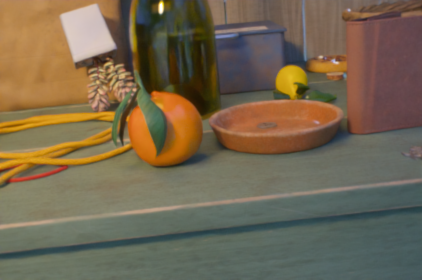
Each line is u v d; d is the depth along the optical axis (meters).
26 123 0.676
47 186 0.472
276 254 0.438
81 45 0.693
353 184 0.421
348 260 0.445
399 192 0.421
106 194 0.443
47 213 0.417
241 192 0.424
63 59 0.759
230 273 0.439
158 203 0.417
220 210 0.413
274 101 0.603
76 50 0.691
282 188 0.425
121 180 0.471
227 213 0.414
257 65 0.748
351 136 0.534
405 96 0.534
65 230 0.407
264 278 0.443
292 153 0.501
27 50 0.750
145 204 0.417
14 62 0.752
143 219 0.410
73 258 0.425
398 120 0.539
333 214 0.422
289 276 0.445
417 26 0.517
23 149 0.586
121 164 0.512
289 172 0.456
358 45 0.512
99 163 0.520
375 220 0.437
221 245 0.432
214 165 0.488
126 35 0.933
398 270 0.451
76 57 0.690
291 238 0.435
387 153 0.480
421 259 0.450
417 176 0.425
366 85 0.522
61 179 0.486
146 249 0.428
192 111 0.482
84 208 0.420
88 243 0.422
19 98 0.765
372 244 0.443
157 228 0.413
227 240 0.431
